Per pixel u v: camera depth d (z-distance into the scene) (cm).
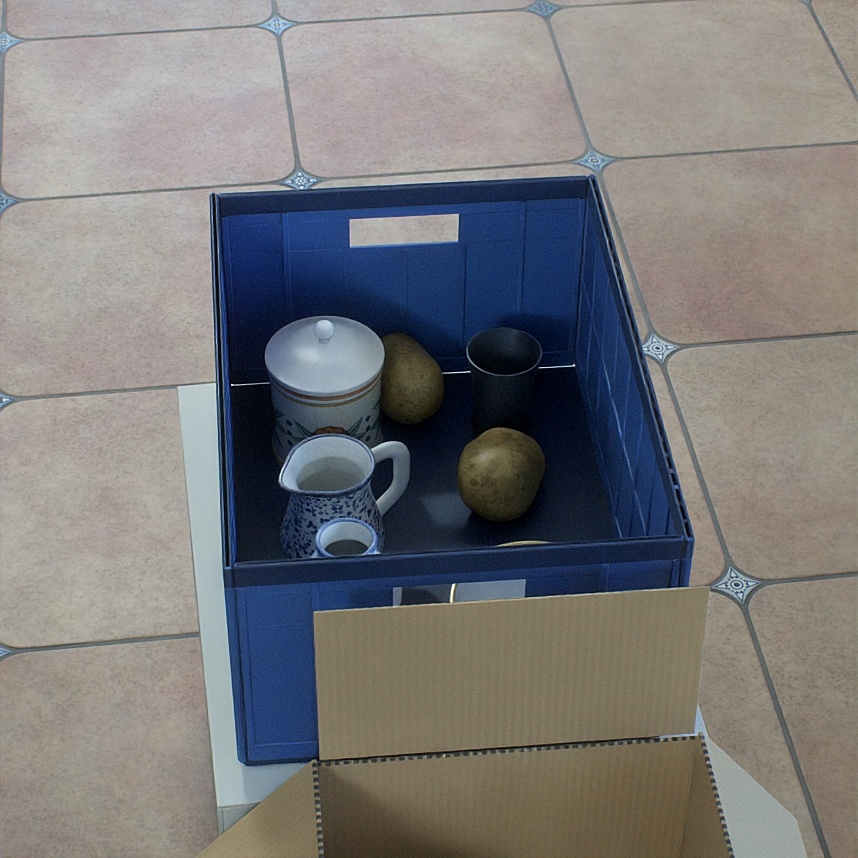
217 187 313.1
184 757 232.3
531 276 196.1
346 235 190.8
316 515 173.8
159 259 299.6
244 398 199.9
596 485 191.5
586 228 192.8
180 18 348.6
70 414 274.6
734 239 304.6
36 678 240.7
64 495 263.3
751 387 280.1
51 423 273.3
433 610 150.1
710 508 262.9
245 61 338.9
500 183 188.5
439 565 154.1
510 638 152.4
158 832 224.7
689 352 285.4
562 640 153.0
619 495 183.6
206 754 232.7
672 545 155.1
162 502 262.5
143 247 301.7
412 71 337.2
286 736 165.7
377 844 164.8
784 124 327.0
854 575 254.5
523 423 195.4
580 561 155.3
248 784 167.0
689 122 327.1
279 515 188.1
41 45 341.9
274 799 159.0
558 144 322.2
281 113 327.8
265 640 158.0
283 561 152.8
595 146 321.9
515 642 152.7
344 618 149.7
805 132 325.4
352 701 154.5
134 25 346.8
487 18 349.6
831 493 265.0
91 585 251.7
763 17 350.8
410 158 319.0
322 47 342.3
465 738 158.0
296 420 187.2
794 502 263.7
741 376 281.8
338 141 322.2
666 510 161.4
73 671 241.5
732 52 342.5
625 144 322.4
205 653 177.3
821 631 247.4
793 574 254.3
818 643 246.0
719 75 337.3
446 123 326.2
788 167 318.3
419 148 321.0
